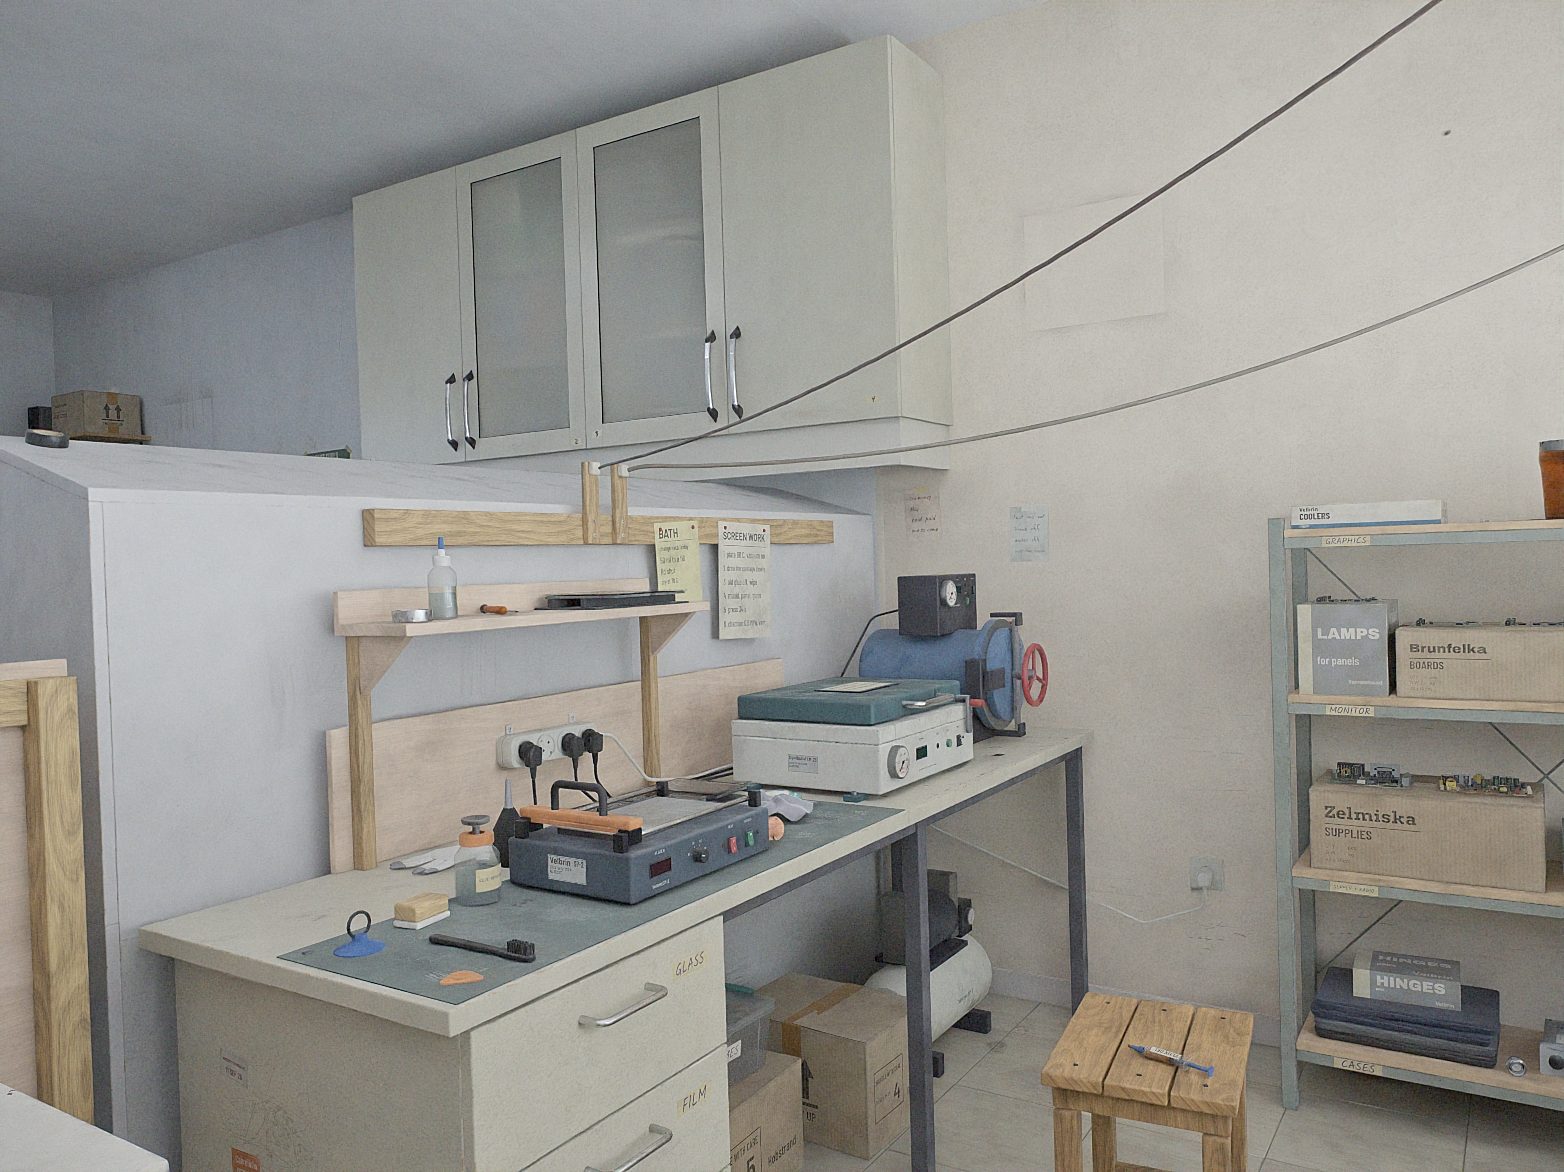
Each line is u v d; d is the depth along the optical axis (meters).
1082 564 3.017
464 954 1.367
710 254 3.227
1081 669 3.027
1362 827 2.398
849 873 3.178
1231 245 2.796
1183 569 2.879
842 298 3.004
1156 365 2.900
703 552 2.643
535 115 3.683
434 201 3.828
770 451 3.174
